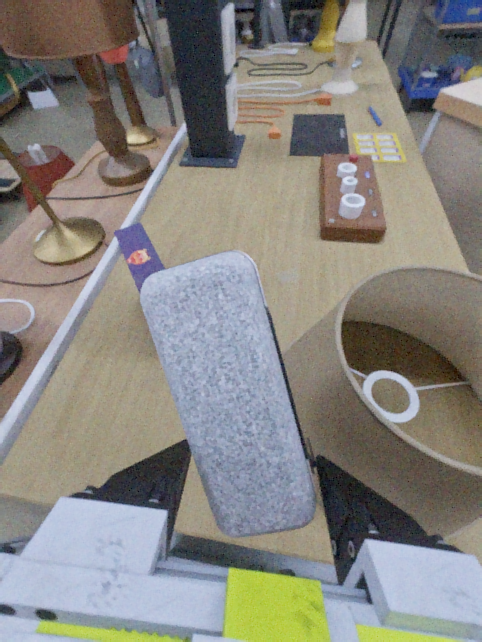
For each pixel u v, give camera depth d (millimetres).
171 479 128
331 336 225
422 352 376
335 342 212
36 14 476
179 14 492
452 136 765
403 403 340
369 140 711
